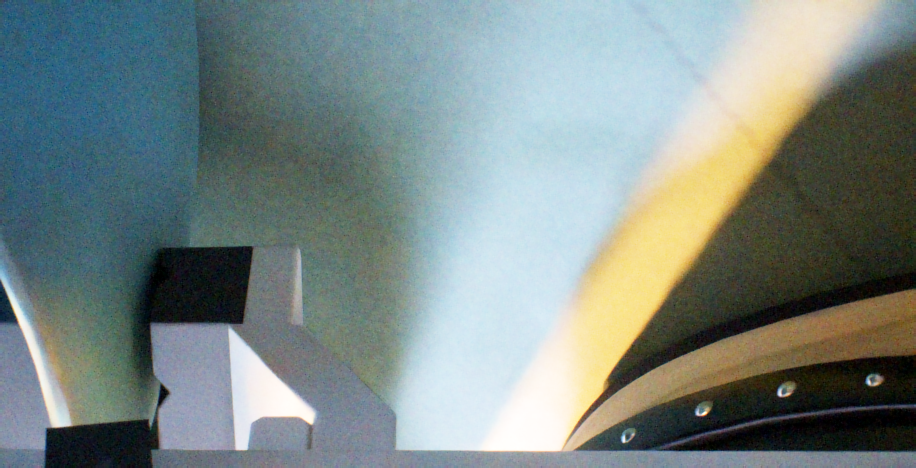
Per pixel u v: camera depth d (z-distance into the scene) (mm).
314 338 220
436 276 356
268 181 353
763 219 328
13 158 200
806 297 335
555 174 335
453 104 332
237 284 228
